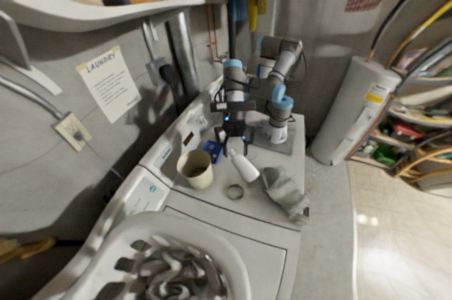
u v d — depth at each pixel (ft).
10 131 0.765
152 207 1.553
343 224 3.873
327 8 2.901
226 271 0.653
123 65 1.554
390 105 3.207
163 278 0.854
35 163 0.866
